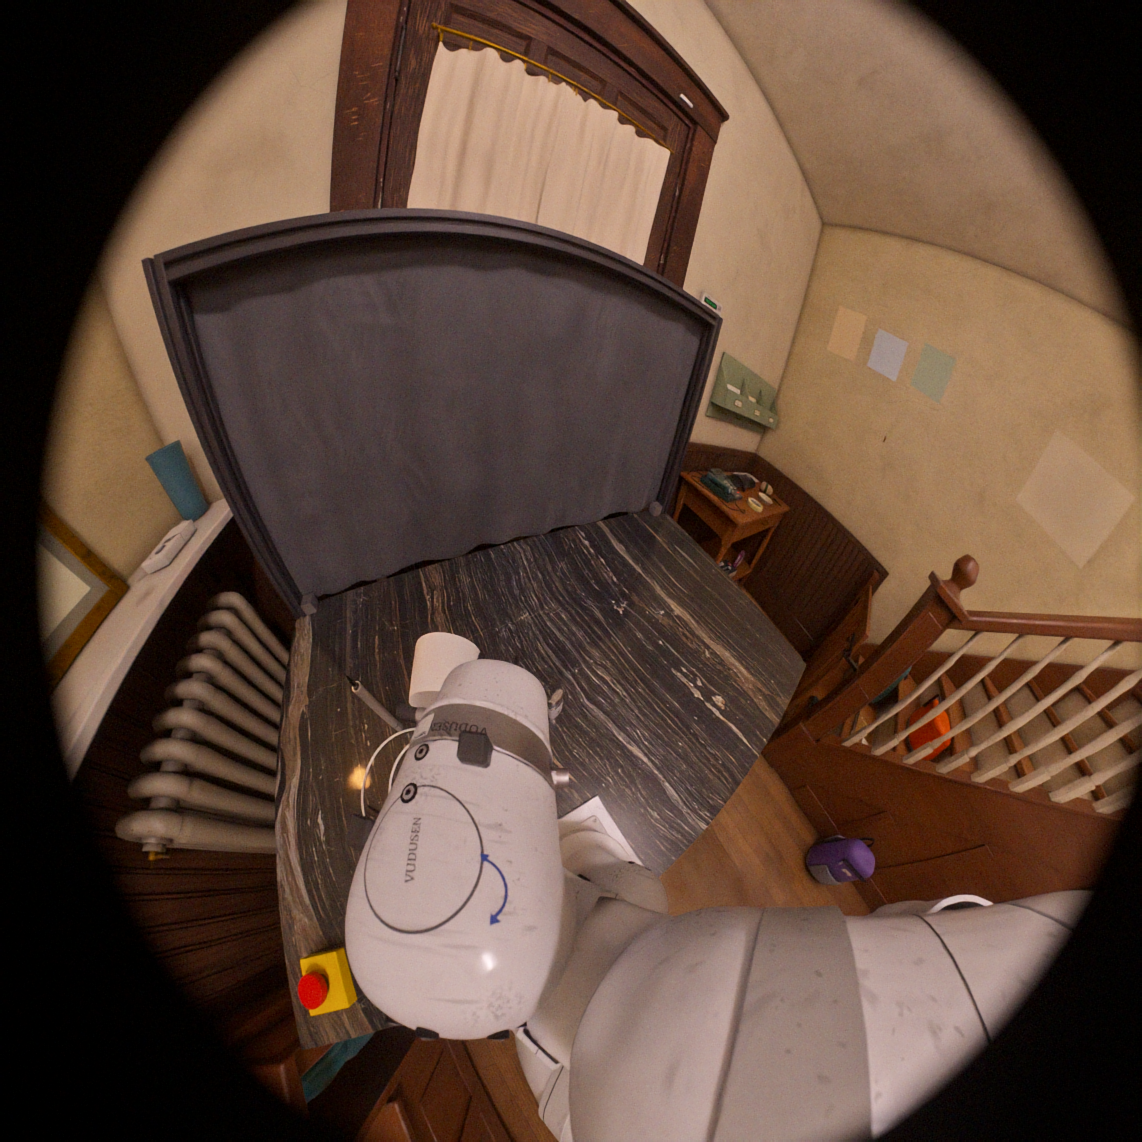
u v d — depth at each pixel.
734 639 0.674
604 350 0.575
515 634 0.555
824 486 1.304
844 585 1.259
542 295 0.413
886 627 0.986
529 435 0.614
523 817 0.063
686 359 0.735
